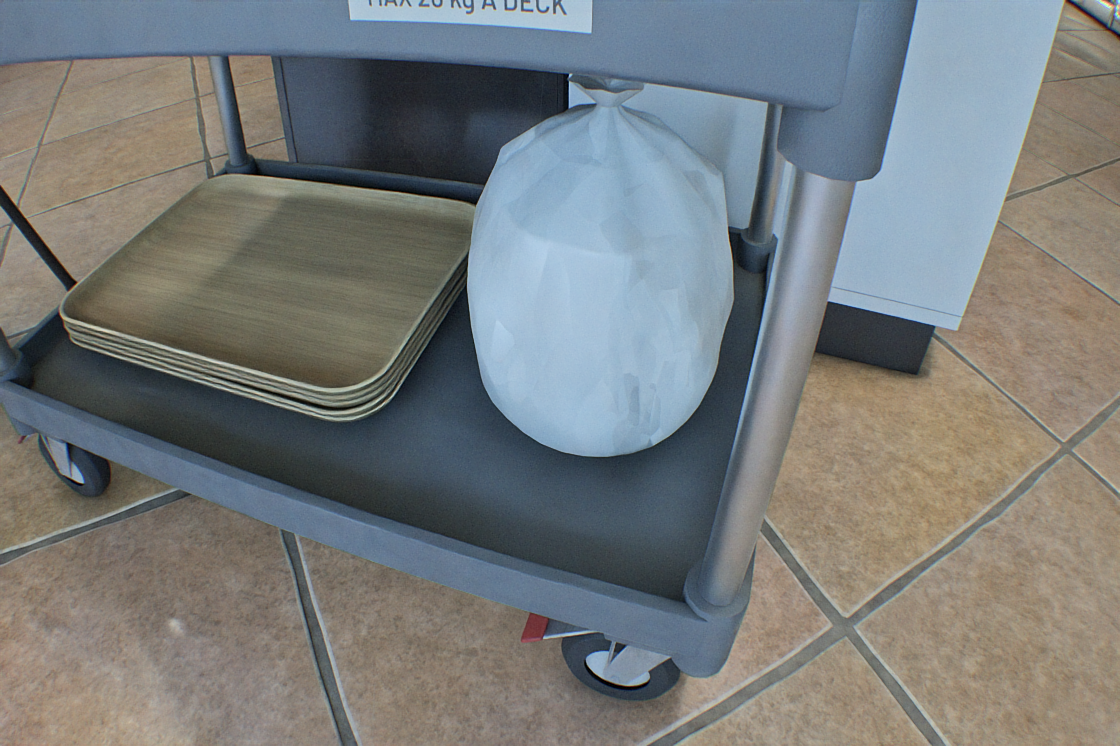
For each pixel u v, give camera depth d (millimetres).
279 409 589
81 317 640
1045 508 688
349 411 549
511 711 563
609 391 477
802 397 834
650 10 224
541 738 546
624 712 560
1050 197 1266
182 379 619
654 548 482
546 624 540
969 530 677
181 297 660
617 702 567
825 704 552
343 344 599
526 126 935
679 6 220
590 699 570
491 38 249
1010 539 662
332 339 605
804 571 656
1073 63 2138
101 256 1121
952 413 805
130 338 592
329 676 587
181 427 574
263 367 579
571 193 454
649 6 224
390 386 570
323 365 580
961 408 811
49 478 749
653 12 224
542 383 490
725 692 568
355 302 644
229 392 587
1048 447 755
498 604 641
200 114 1609
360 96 988
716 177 504
